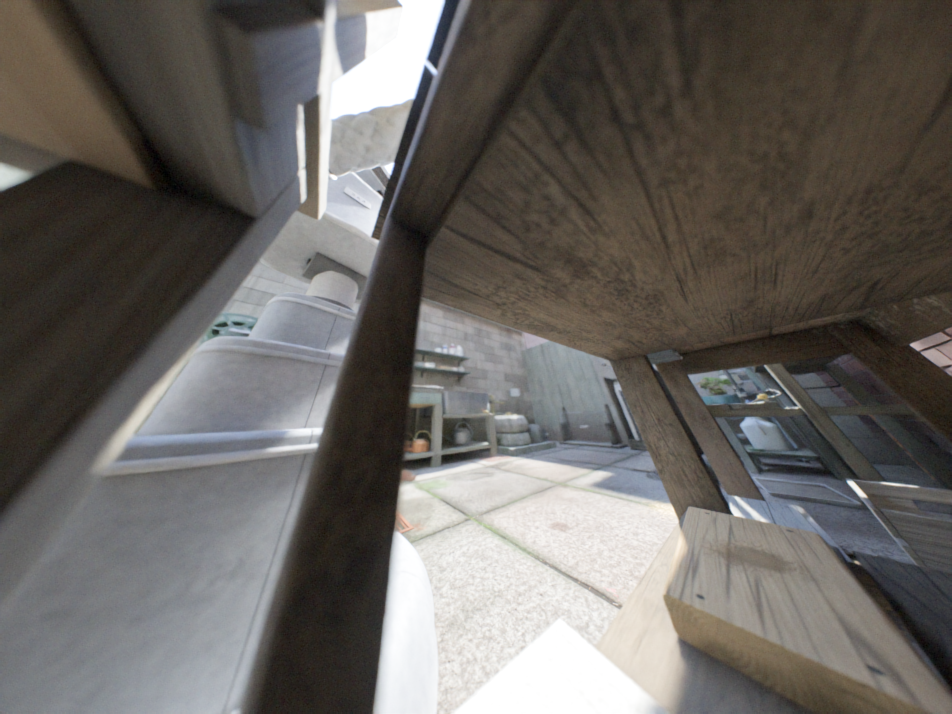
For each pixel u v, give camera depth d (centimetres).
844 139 12.0
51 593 13.0
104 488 15.4
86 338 8.4
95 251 9.5
